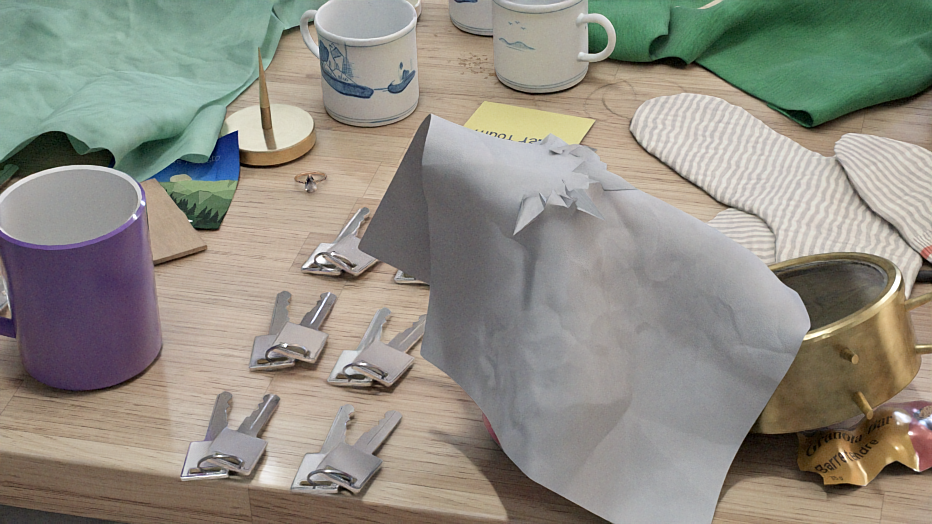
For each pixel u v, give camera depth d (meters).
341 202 1.302
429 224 1.044
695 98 1.378
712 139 1.337
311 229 1.279
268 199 1.308
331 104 1.377
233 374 1.164
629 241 1.027
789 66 1.398
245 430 1.112
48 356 1.142
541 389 1.012
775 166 1.305
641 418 1.050
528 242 1.006
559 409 1.012
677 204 1.286
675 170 1.314
